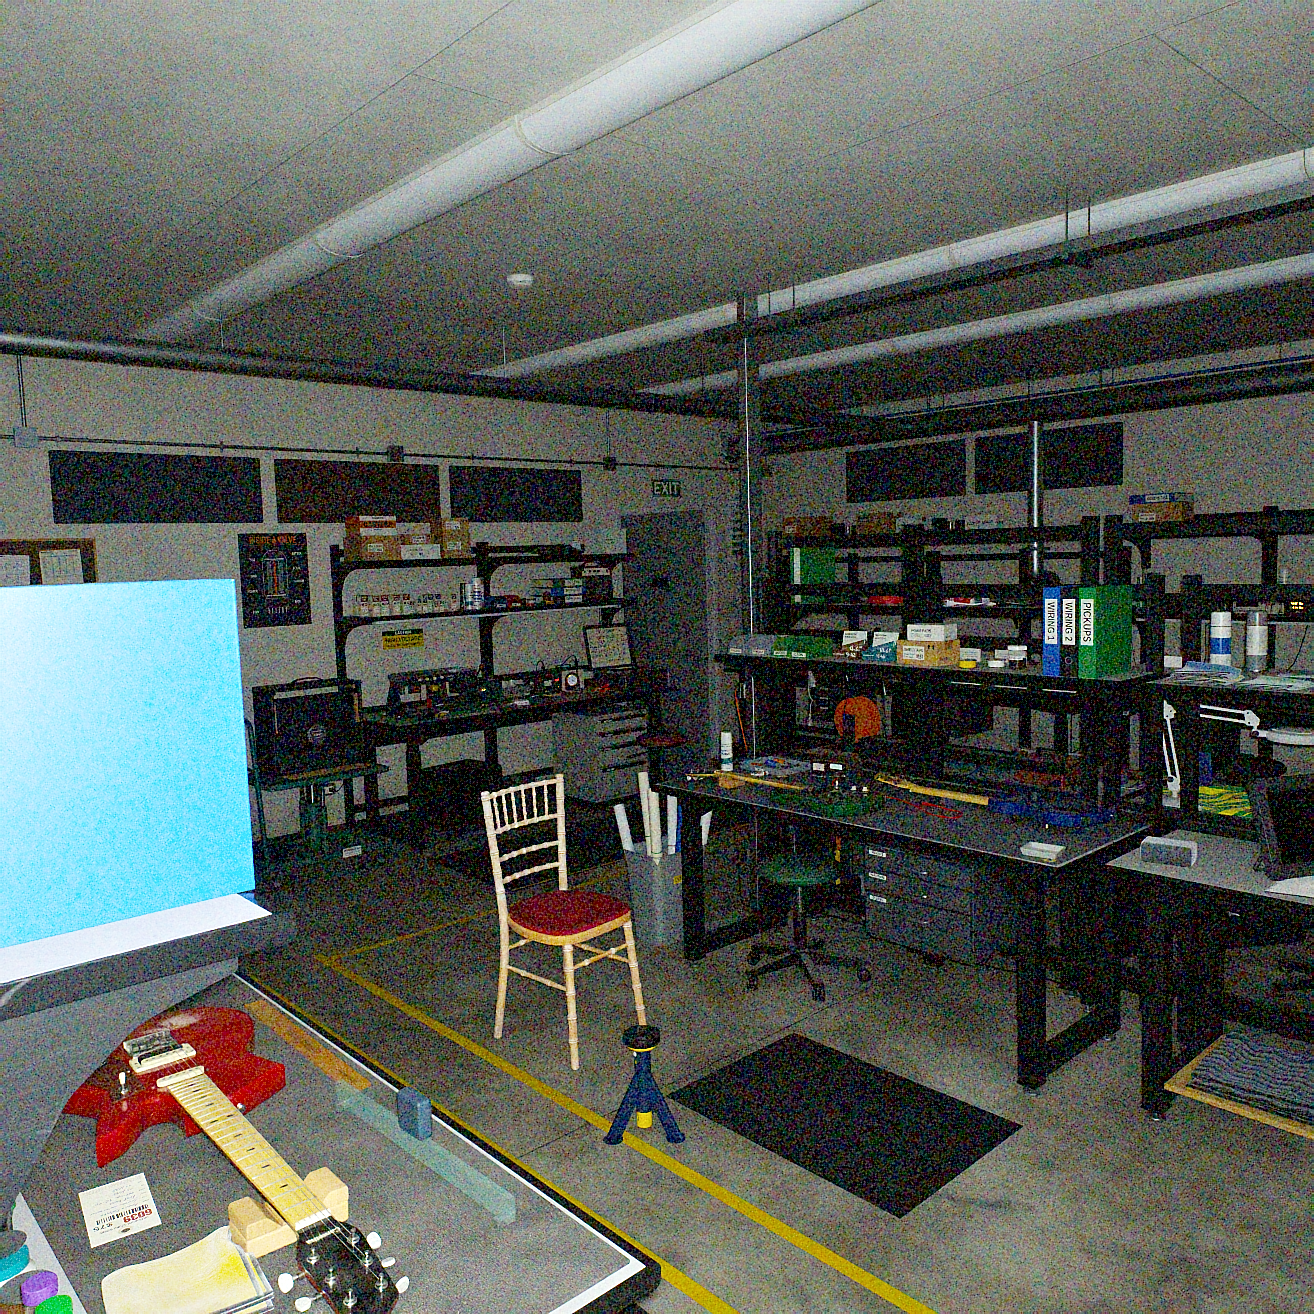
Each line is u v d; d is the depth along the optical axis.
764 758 4.844
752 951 4.525
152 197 3.318
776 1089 3.455
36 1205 1.419
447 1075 3.624
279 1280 1.213
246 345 5.582
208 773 0.978
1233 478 6.704
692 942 4.472
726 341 4.794
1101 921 3.691
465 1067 3.677
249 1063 1.710
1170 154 3.212
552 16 2.282
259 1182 1.363
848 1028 3.887
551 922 3.680
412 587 7.031
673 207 3.565
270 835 6.462
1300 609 6.062
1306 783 3.049
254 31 2.307
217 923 0.918
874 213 3.694
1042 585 3.867
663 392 7.314
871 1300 2.479
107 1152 1.506
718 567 8.958
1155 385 6.344
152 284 4.331
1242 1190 2.854
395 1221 1.362
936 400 8.226
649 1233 2.748
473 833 6.757
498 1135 3.237
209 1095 1.591
